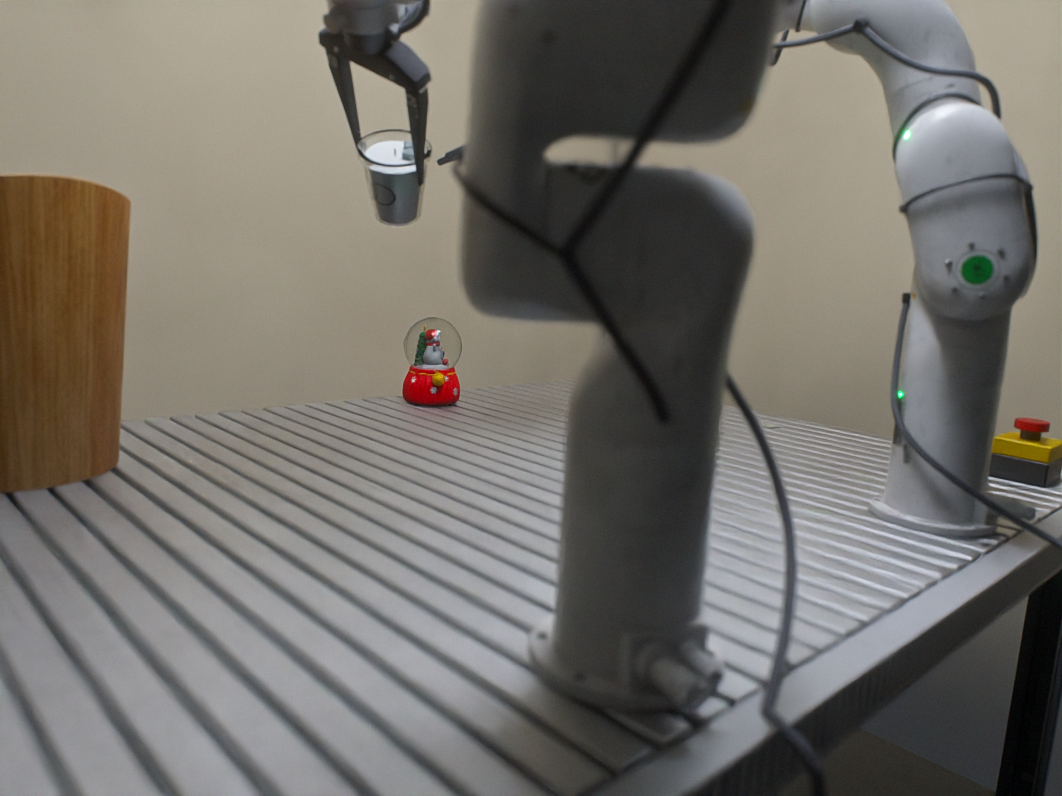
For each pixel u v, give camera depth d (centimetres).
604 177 44.3
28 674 47.6
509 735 44.0
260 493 84.1
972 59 79.3
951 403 81.2
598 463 47.1
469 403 141.3
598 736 44.4
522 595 63.0
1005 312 82.2
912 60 77.6
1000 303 72.8
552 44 38.0
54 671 48.0
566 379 174.0
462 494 87.4
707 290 44.6
